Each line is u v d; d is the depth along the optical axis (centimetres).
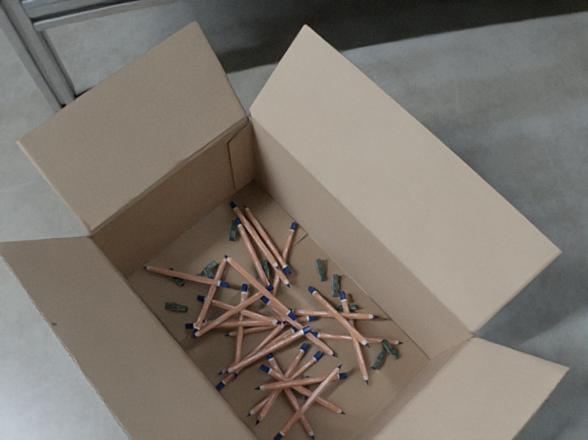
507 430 40.1
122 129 54.3
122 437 62.7
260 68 84.2
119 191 55.9
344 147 56.0
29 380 64.8
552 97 83.8
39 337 67.0
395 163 53.4
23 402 63.8
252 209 74.0
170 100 56.1
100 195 54.9
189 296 69.0
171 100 56.2
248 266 70.8
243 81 83.1
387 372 65.9
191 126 58.2
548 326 69.2
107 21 87.4
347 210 57.2
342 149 56.1
